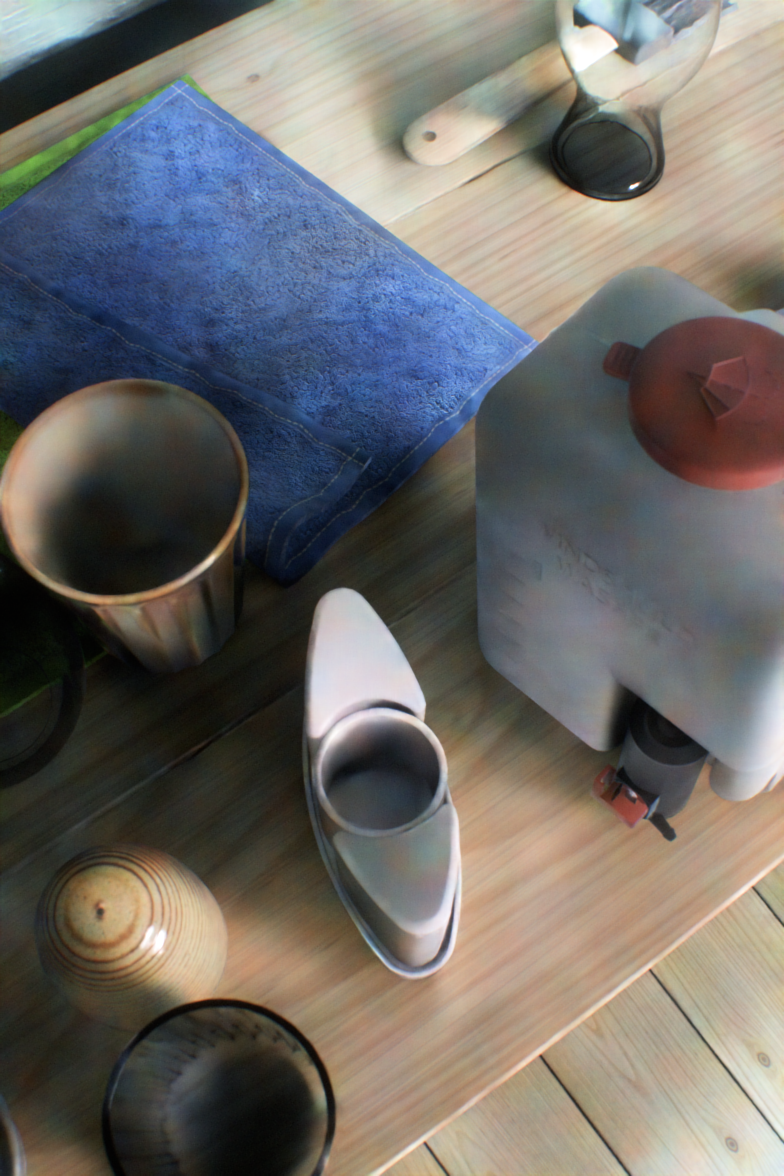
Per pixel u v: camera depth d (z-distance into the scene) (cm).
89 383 53.0
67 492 45.7
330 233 57.8
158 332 55.4
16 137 61.4
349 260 57.1
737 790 42.4
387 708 42.8
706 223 59.5
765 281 58.1
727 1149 120.2
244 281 56.6
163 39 70.8
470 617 50.8
